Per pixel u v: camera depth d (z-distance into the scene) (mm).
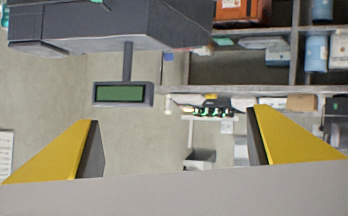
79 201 78
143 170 4310
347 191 72
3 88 3723
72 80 4422
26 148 3969
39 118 4080
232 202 73
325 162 78
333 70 3470
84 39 1347
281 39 3411
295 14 3306
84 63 4558
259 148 132
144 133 4321
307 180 75
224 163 4011
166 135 4234
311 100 3256
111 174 4440
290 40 3548
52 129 4226
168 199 76
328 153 120
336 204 70
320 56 3349
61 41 1389
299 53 3688
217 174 79
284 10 3859
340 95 3252
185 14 1438
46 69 4121
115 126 4444
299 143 127
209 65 4099
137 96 1305
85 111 4582
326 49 3365
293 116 3798
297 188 74
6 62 3735
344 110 3173
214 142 4054
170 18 1372
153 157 4276
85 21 1343
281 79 3848
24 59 3896
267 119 141
